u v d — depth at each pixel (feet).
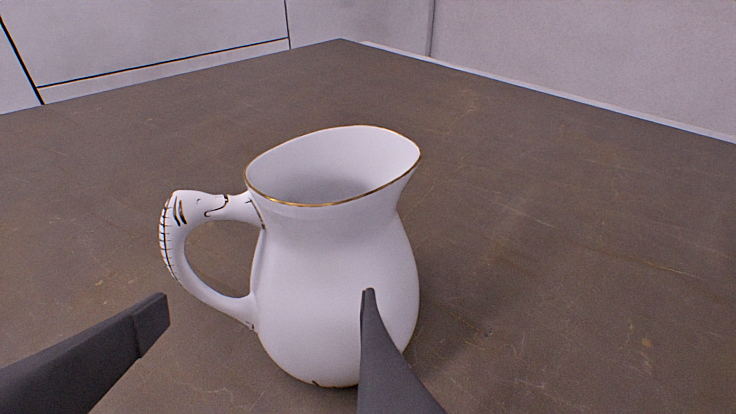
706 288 0.907
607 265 0.970
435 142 1.512
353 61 2.387
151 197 1.229
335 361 0.599
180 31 2.756
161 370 0.754
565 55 3.601
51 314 0.865
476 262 0.983
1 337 0.818
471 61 4.349
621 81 3.351
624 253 1.004
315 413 0.686
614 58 3.323
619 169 1.338
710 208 1.155
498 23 3.952
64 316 0.860
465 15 4.186
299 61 2.398
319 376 0.623
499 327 0.826
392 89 1.988
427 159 1.406
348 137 0.665
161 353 0.784
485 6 3.983
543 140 1.517
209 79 2.141
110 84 2.613
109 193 1.249
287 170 0.645
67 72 2.434
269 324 0.611
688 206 1.164
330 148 0.667
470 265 0.975
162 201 1.211
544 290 0.907
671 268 0.960
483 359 0.767
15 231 1.099
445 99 1.871
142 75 2.716
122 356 0.389
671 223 1.100
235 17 2.965
